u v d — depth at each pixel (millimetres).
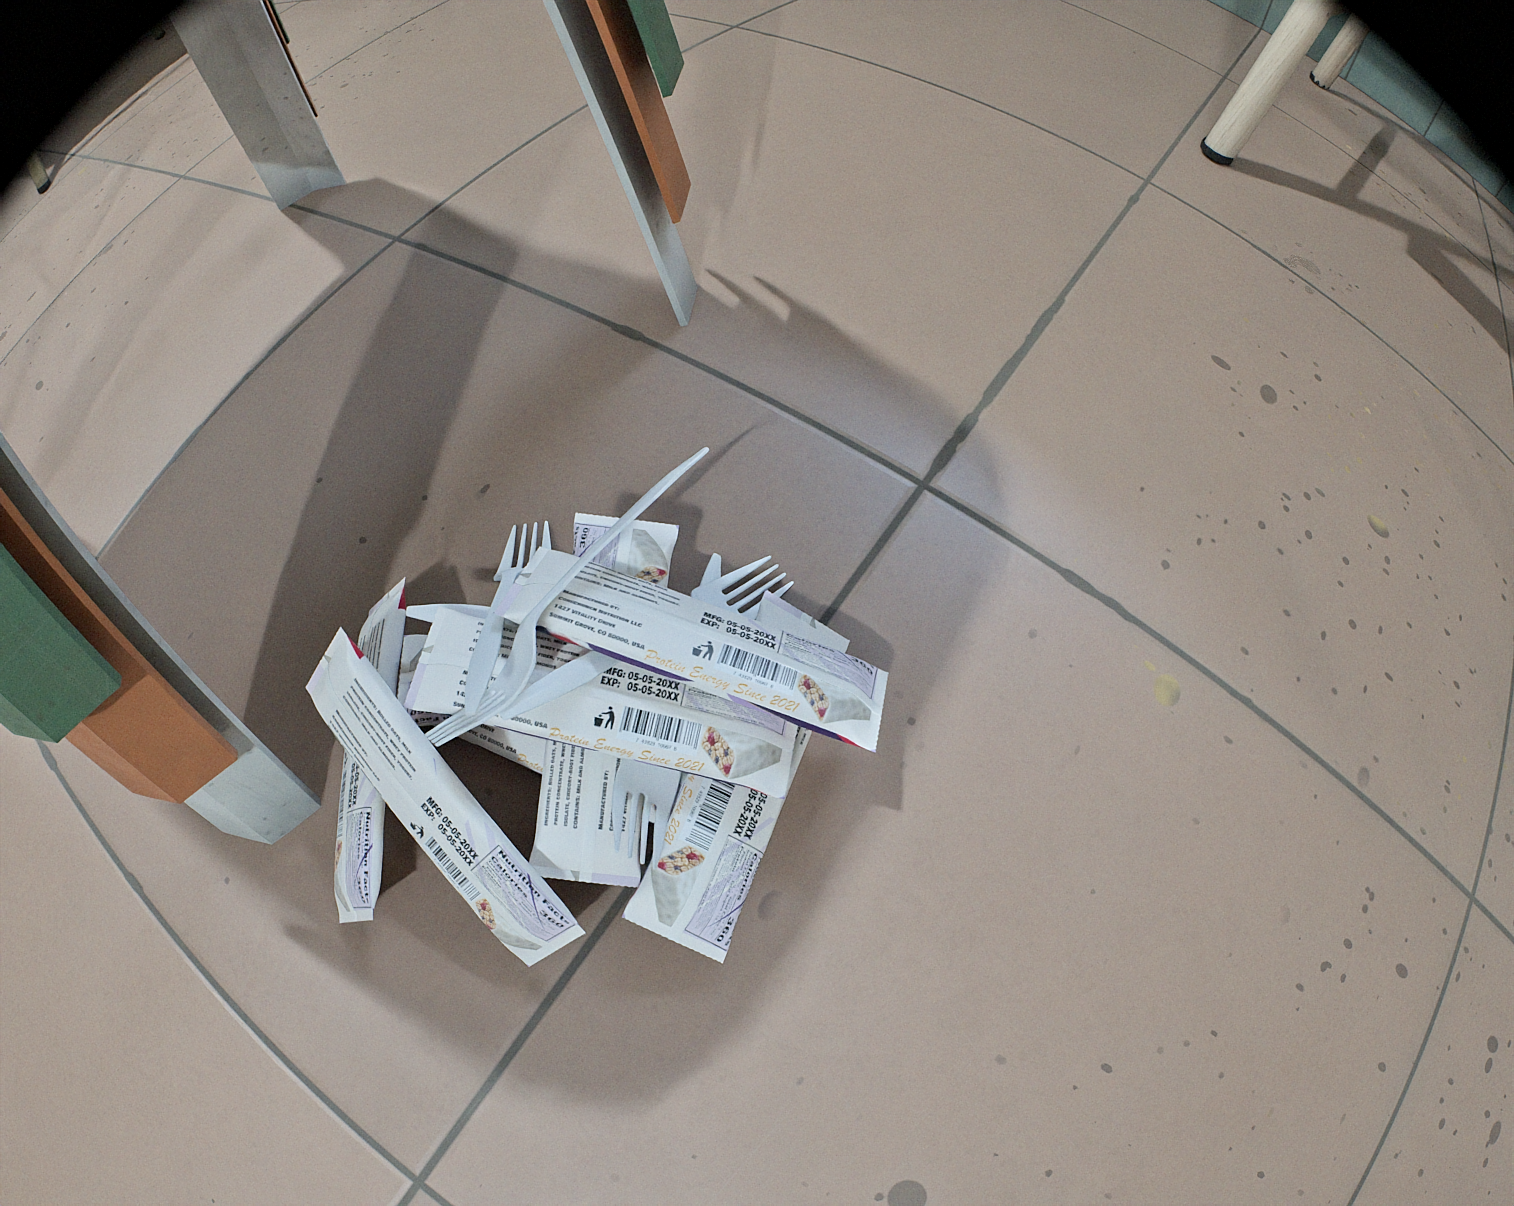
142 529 402
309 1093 314
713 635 320
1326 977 334
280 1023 323
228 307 459
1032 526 402
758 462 410
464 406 422
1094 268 468
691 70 542
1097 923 344
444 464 410
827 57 553
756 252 460
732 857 329
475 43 579
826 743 367
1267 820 358
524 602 310
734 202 477
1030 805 360
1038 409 426
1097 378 435
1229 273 479
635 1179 310
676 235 401
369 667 302
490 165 497
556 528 398
